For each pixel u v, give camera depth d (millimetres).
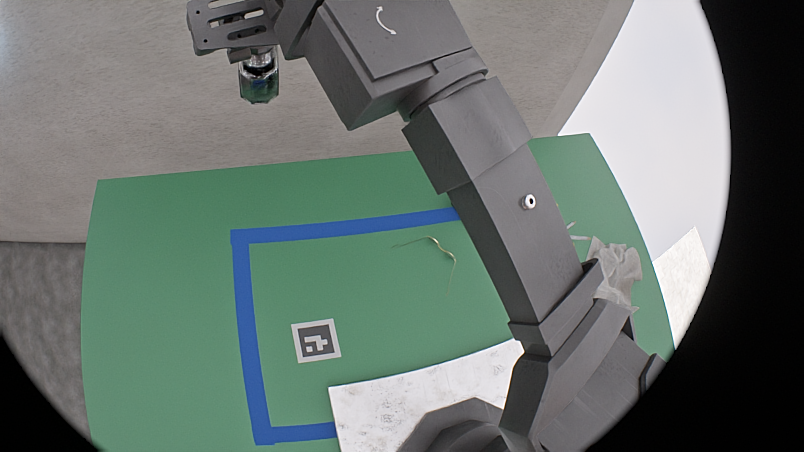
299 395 447
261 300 544
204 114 881
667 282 4015
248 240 611
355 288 571
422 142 146
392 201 684
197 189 666
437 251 622
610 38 893
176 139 930
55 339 986
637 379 105
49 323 1025
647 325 489
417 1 142
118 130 846
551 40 878
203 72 774
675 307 3647
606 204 705
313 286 569
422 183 715
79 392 862
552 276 129
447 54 136
